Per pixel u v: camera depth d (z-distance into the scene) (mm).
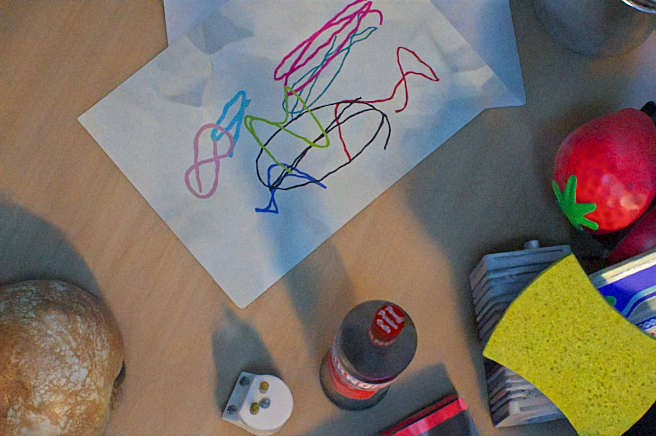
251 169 917
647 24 915
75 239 896
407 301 906
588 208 852
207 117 922
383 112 934
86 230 898
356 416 885
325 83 935
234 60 933
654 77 959
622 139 853
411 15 952
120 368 859
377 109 934
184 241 901
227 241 904
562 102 948
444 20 950
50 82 920
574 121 946
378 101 935
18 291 841
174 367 882
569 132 944
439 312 906
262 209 911
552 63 955
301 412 882
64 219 898
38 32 927
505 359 824
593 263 923
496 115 942
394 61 943
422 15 951
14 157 905
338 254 909
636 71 959
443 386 894
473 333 904
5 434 819
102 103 919
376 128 931
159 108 921
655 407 857
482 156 934
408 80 941
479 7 959
